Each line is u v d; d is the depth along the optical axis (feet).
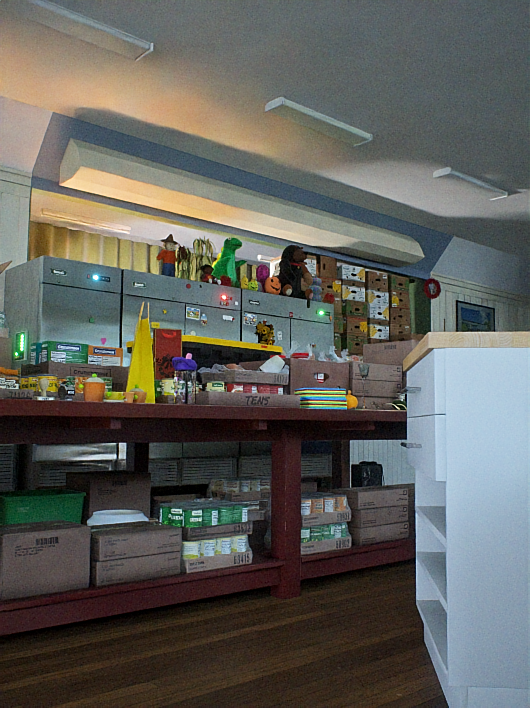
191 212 26.517
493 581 5.396
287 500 9.717
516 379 5.520
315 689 6.314
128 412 7.093
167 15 17.038
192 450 22.553
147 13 16.957
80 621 8.423
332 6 16.618
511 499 5.439
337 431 10.583
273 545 9.809
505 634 5.351
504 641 5.347
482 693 5.327
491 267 40.271
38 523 8.098
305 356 11.068
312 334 26.454
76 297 20.249
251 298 24.593
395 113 22.339
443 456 5.521
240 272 37.031
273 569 9.584
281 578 9.647
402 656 7.240
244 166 27.076
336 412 9.079
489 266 40.106
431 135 24.007
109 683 6.410
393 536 11.280
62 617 7.581
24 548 7.393
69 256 30.757
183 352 11.536
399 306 34.828
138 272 21.661
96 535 8.018
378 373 11.895
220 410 7.855
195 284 23.051
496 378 5.536
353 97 21.274
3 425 7.301
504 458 5.473
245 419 8.617
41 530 7.576
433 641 6.292
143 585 8.149
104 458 20.503
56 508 10.819
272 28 17.577
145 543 8.322
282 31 17.709
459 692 5.375
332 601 9.510
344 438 10.674
